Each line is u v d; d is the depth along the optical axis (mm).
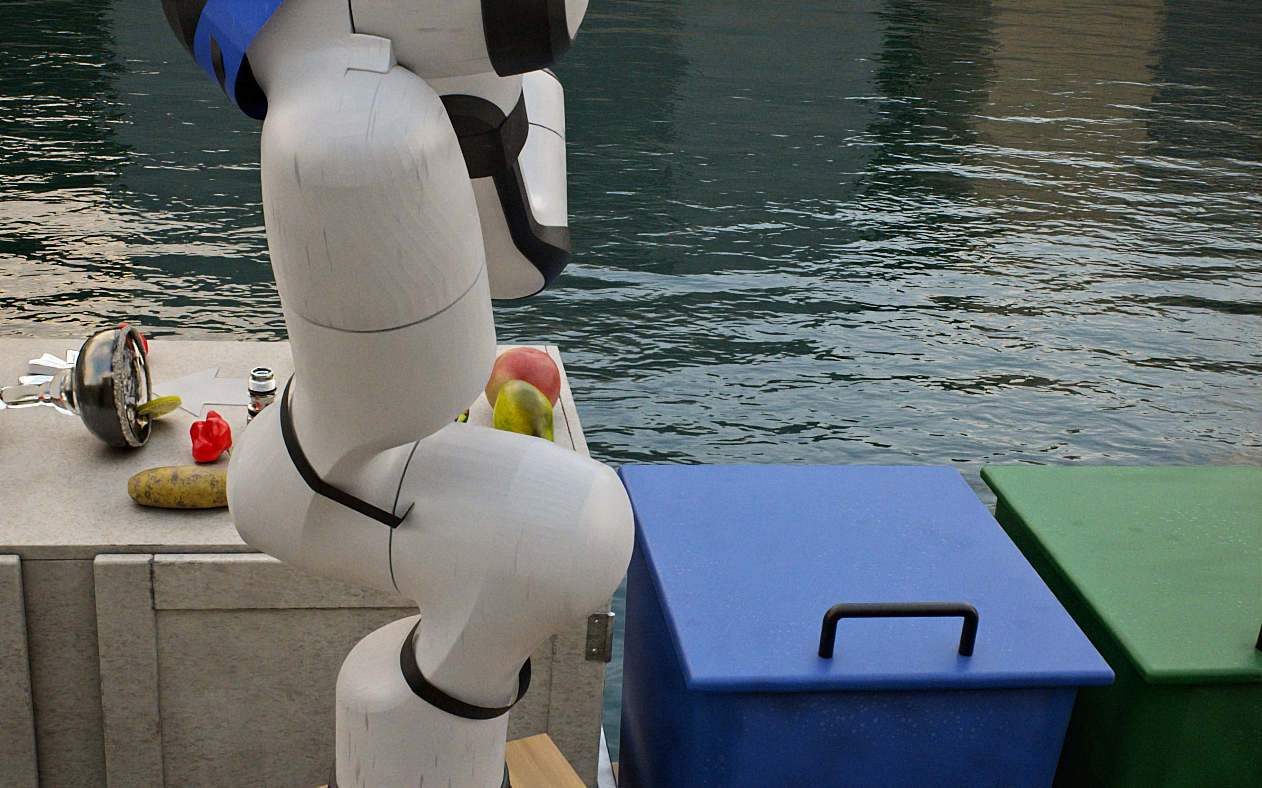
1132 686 1561
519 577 890
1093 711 1640
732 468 1858
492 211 1061
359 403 819
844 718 1491
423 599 920
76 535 1370
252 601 1378
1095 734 1636
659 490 1792
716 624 1530
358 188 732
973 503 1813
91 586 1372
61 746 1431
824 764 1511
